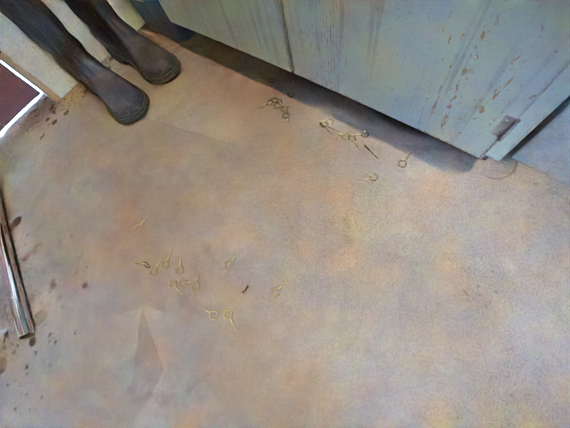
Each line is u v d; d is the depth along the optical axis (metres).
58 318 0.507
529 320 0.424
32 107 0.730
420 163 0.539
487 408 0.390
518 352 0.410
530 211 0.483
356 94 0.470
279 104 0.625
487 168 0.521
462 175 0.521
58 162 0.645
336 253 0.495
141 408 0.438
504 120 0.339
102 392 0.453
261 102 0.636
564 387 0.387
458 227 0.488
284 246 0.510
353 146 0.569
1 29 0.548
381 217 0.510
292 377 0.433
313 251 0.501
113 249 0.546
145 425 0.429
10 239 0.583
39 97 0.742
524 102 0.305
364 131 0.576
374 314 0.453
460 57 0.307
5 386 0.471
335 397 0.417
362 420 0.403
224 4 0.468
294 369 0.437
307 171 0.559
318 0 0.354
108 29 0.626
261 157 0.583
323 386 0.424
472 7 0.257
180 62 0.718
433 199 0.511
